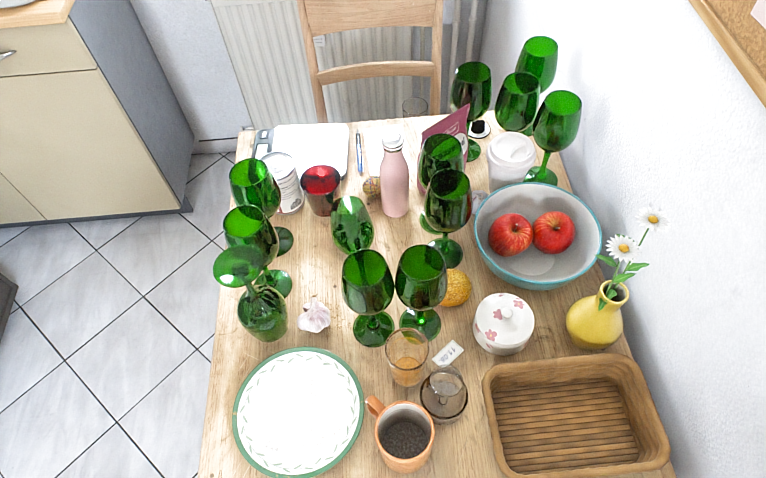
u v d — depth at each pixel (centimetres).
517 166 94.2
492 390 81.5
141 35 169.4
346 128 115.1
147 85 170.7
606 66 90.3
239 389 82.8
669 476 74.9
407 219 102.9
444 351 87.0
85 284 186.0
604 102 92.3
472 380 84.1
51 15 123.8
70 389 164.2
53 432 156.7
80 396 162.7
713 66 62.5
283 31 164.8
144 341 172.4
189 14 168.7
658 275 79.1
